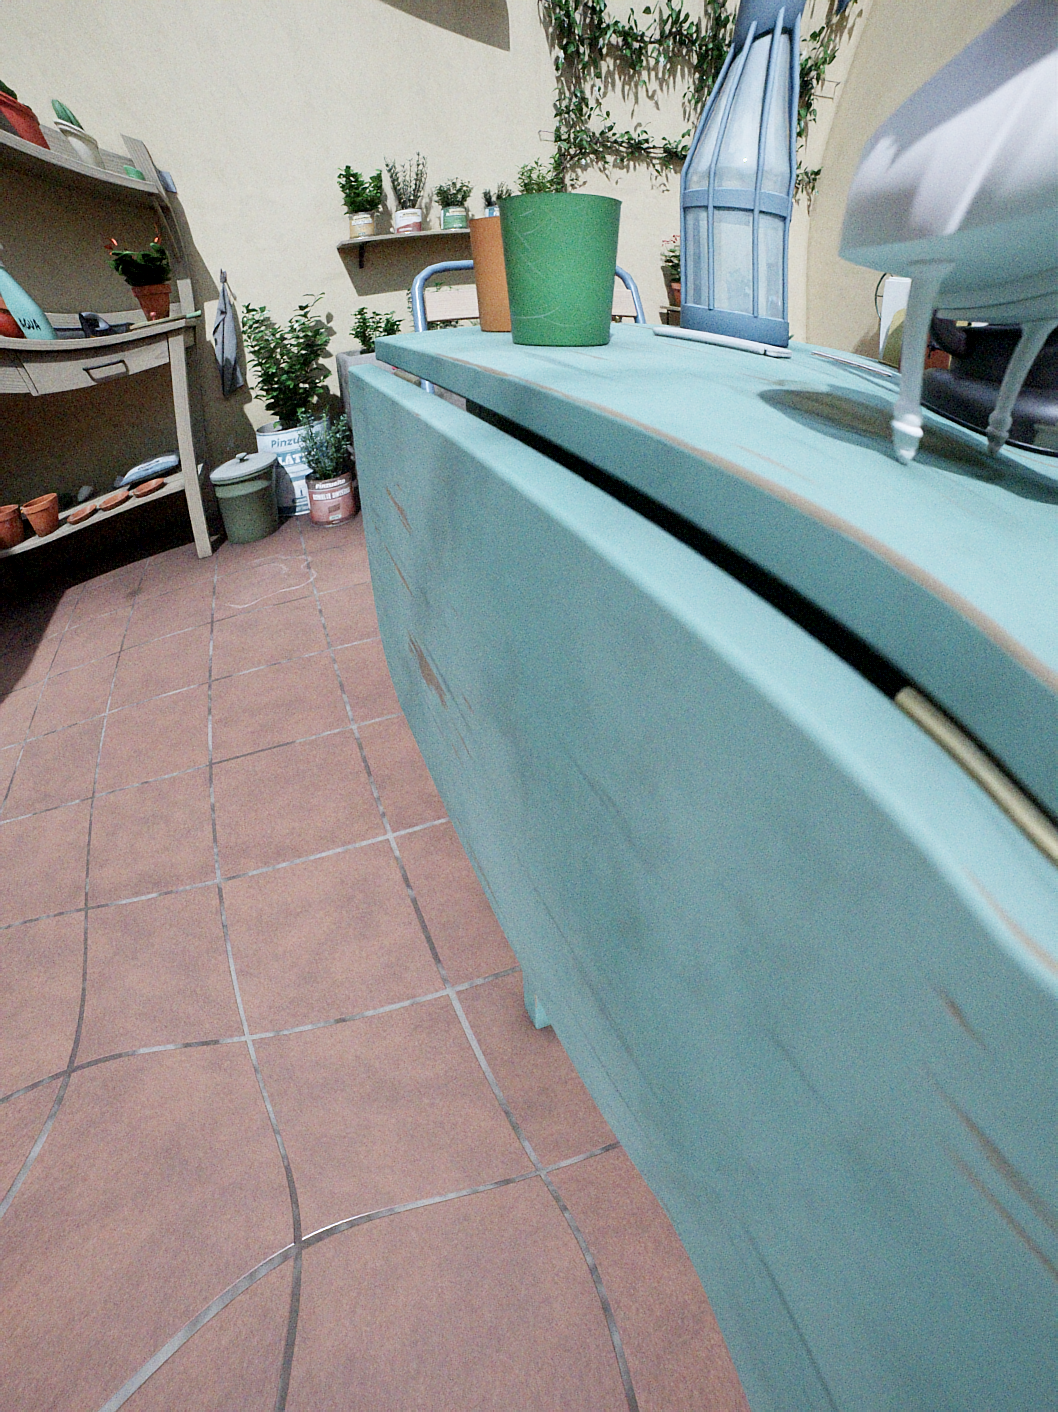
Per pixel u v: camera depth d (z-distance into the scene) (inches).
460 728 14.58
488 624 10.33
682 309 19.06
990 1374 3.37
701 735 5.27
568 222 10.61
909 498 5.05
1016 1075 2.50
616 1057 9.97
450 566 11.72
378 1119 24.60
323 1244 18.99
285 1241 19.03
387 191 69.03
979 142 3.43
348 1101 25.27
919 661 3.97
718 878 5.53
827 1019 4.23
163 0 55.00
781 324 17.84
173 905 34.06
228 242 64.82
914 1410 4.20
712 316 17.97
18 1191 20.81
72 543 79.45
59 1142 21.72
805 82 80.29
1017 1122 2.56
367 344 78.80
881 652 4.33
